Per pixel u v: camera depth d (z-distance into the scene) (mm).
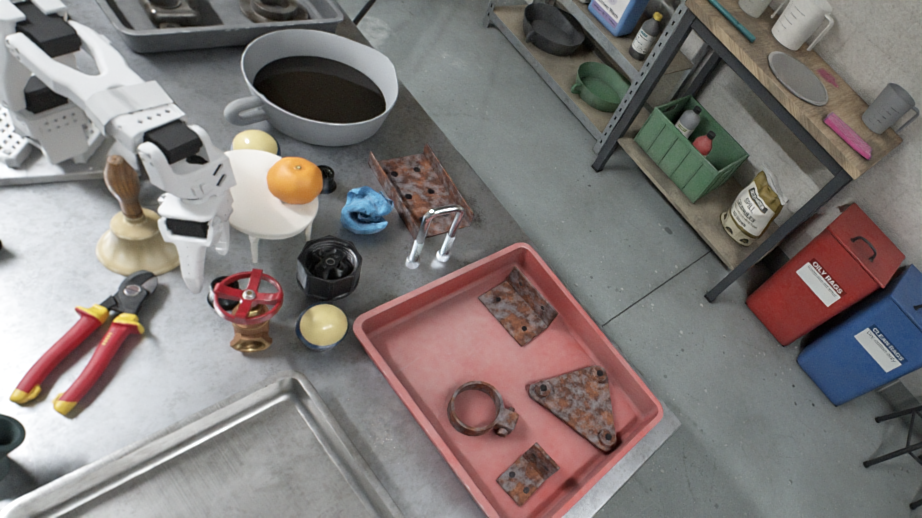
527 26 2559
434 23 2498
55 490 472
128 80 507
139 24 799
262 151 701
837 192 2270
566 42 2747
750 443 2039
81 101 483
